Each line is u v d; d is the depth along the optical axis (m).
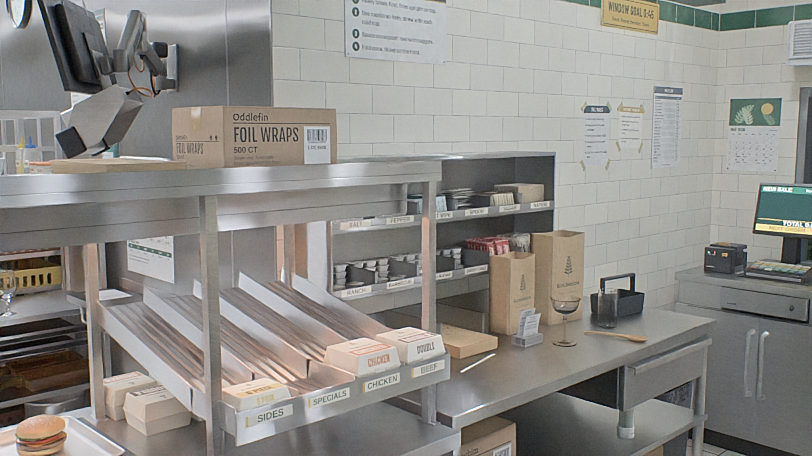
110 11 3.181
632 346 2.613
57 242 1.337
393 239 2.745
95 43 2.253
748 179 4.289
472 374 2.314
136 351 1.769
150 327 1.927
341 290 2.347
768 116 4.179
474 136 3.006
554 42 3.306
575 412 3.045
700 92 4.250
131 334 1.782
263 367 1.808
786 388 3.645
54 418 1.753
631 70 3.746
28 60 3.966
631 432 2.785
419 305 2.819
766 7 4.144
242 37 2.462
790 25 3.867
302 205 1.687
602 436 2.804
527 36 3.178
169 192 1.375
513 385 2.213
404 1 2.688
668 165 4.062
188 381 1.692
